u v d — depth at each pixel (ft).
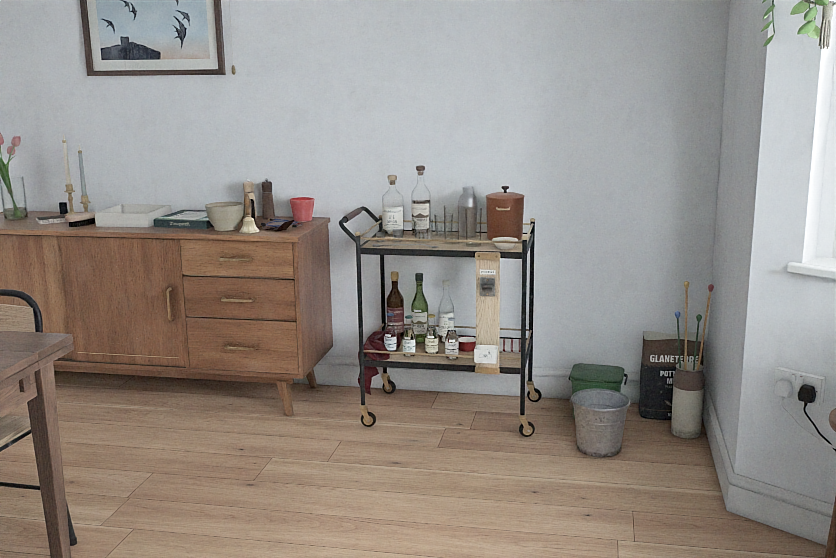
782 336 9.276
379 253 11.786
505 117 12.574
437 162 12.911
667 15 11.853
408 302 13.504
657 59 12.008
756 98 9.367
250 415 12.880
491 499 10.363
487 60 12.436
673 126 12.172
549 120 12.469
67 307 12.981
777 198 9.049
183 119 13.496
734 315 10.355
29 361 7.939
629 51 12.051
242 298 12.392
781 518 9.589
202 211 13.325
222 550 9.373
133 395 13.704
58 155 14.034
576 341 13.149
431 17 12.442
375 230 13.334
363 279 13.555
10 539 9.646
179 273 12.482
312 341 12.845
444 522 9.870
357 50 12.748
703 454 11.438
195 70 13.188
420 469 11.135
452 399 13.369
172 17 13.130
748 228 9.588
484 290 11.564
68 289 12.907
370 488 10.666
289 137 13.246
